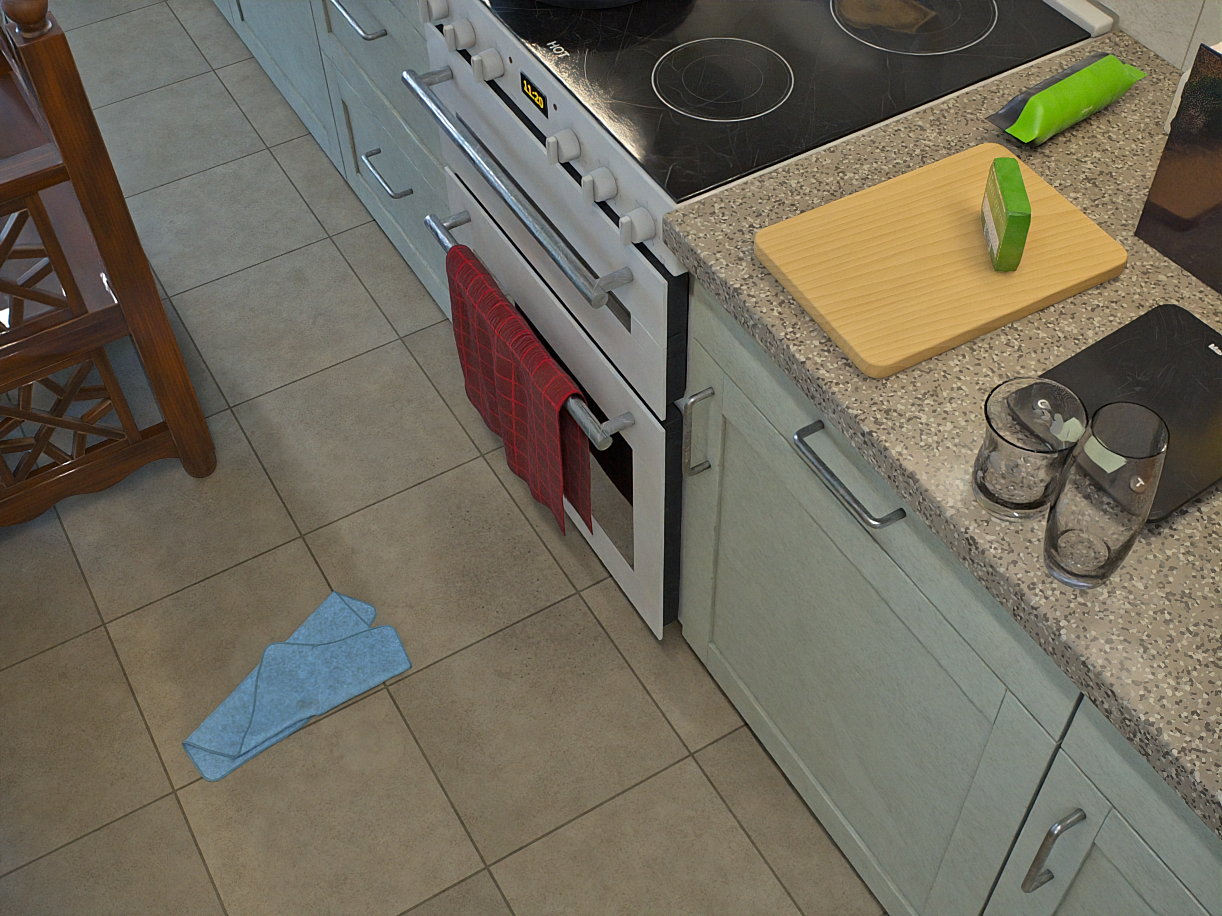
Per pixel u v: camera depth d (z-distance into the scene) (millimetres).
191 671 2118
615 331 1670
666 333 1549
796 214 1397
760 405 1475
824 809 1799
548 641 2140
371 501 2323
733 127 1490
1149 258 1345
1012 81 1533
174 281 2679
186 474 2368
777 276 1330
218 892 1892
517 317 1838
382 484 2346
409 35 2002
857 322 1271
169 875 1909
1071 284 1298
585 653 2125
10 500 2163
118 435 2196
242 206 2819
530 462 1973
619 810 1958
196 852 1930
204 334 2585
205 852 1930
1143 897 1202
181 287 2668
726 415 1563
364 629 2155
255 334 2582
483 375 1995
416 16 1941
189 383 2197
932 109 1503
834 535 1446
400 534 2278
